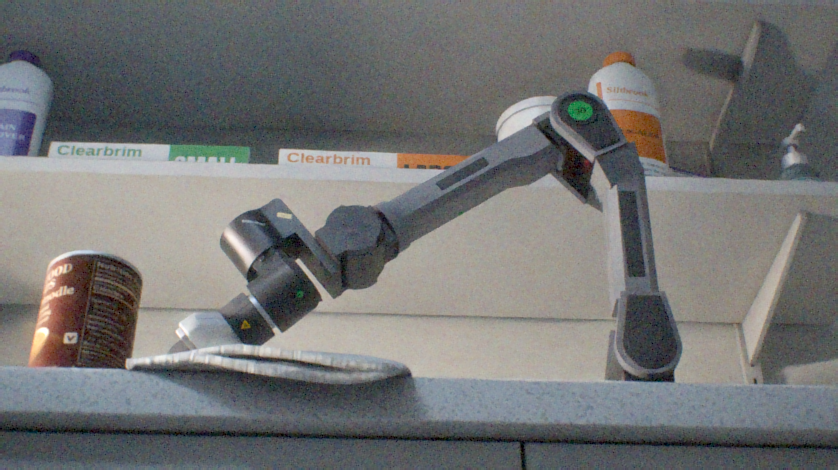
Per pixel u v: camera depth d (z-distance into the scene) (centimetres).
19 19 165.3
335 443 88.9
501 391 89.6
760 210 147.0
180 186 142.9
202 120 181.9
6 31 167.1
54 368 88.8
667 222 148.9
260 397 88.2
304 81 175.2
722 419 89.2
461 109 180.2
